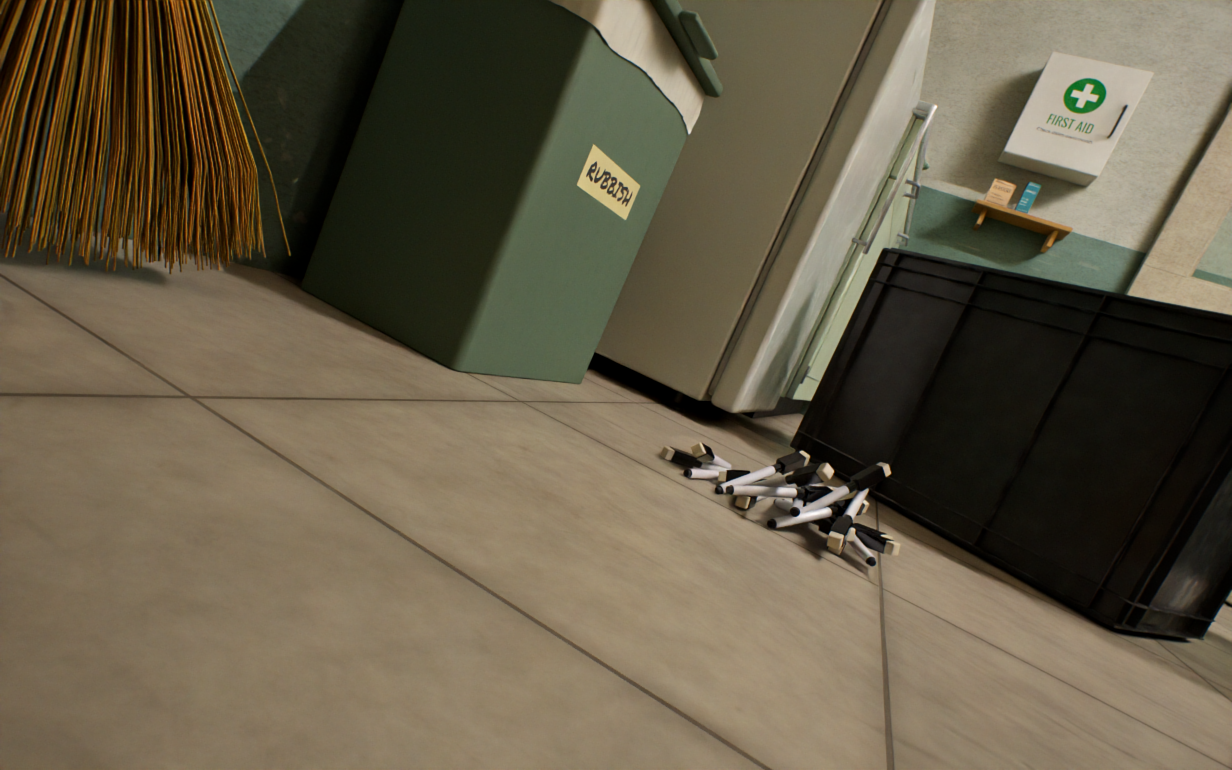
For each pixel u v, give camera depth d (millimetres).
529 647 287
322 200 926
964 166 2649
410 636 260
